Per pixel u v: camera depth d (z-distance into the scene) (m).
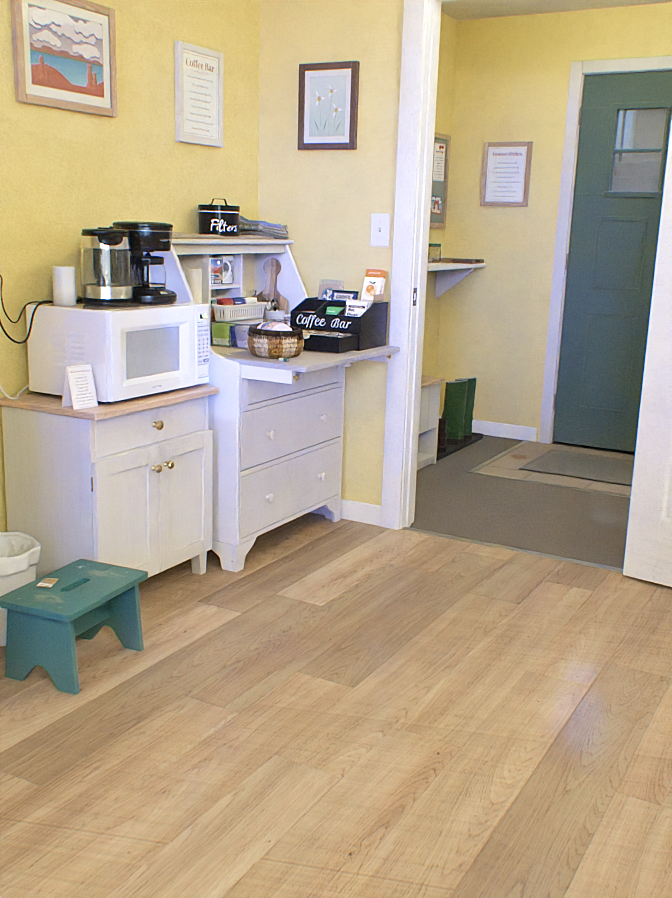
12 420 2.955
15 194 2.931
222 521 3.425
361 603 3.194
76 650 2.786
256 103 3.940
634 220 5.238
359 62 3.705
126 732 2.354
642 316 5.310
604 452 5.503
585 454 5.399
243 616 3.059
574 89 5.254
